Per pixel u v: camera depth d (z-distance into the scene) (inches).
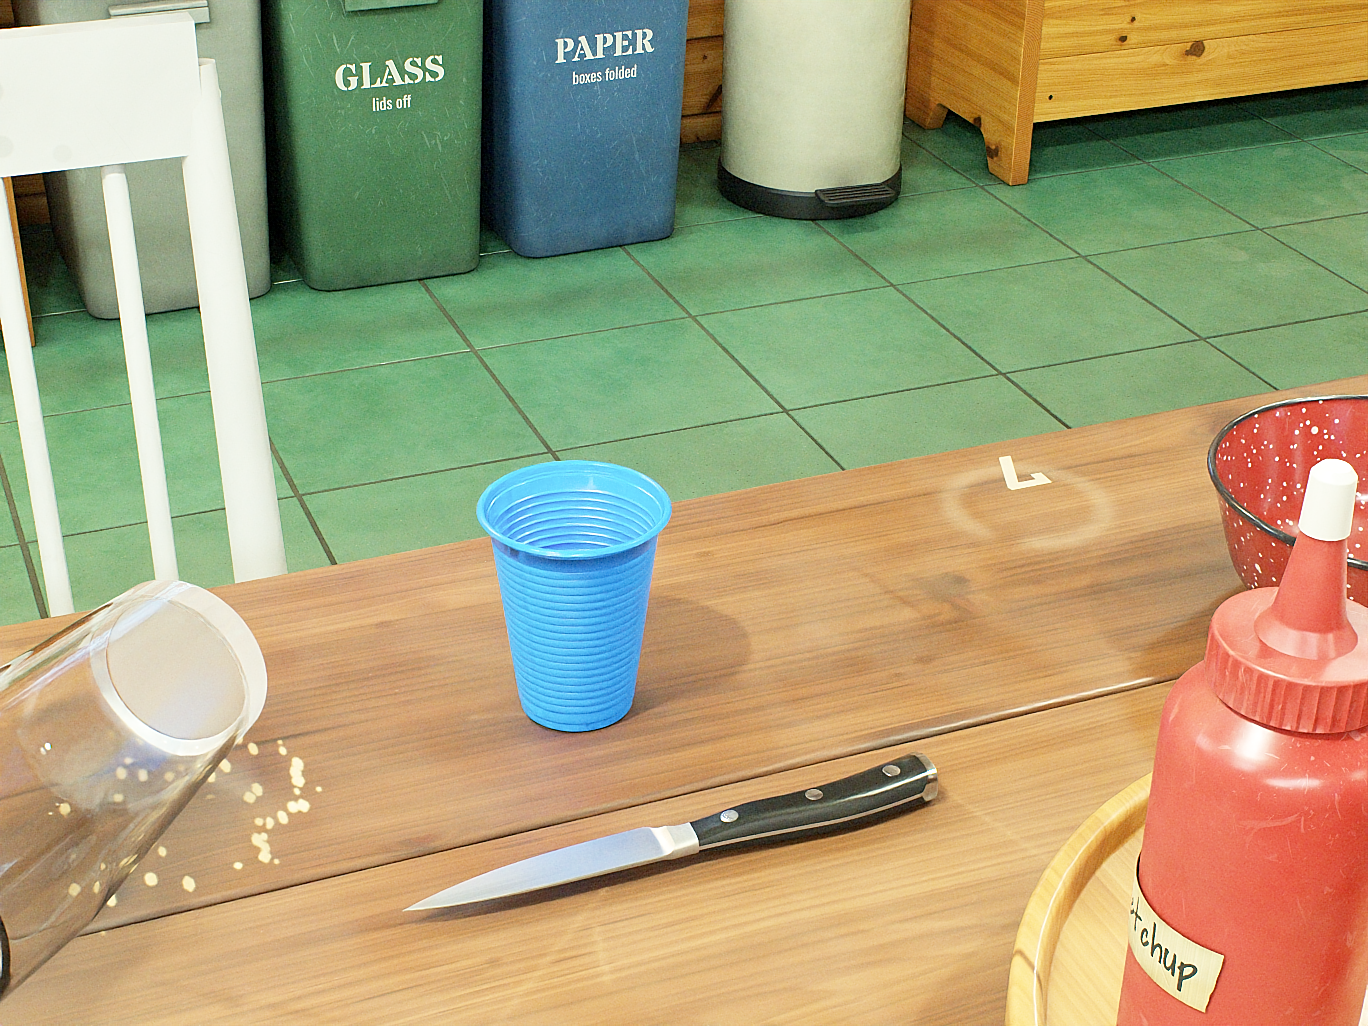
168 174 113.97
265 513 51.40
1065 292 121.99
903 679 33.08
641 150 124.36
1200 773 19.98
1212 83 139.07
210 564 94.46
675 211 132.07
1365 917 20.47
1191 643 34.09
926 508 37.81
